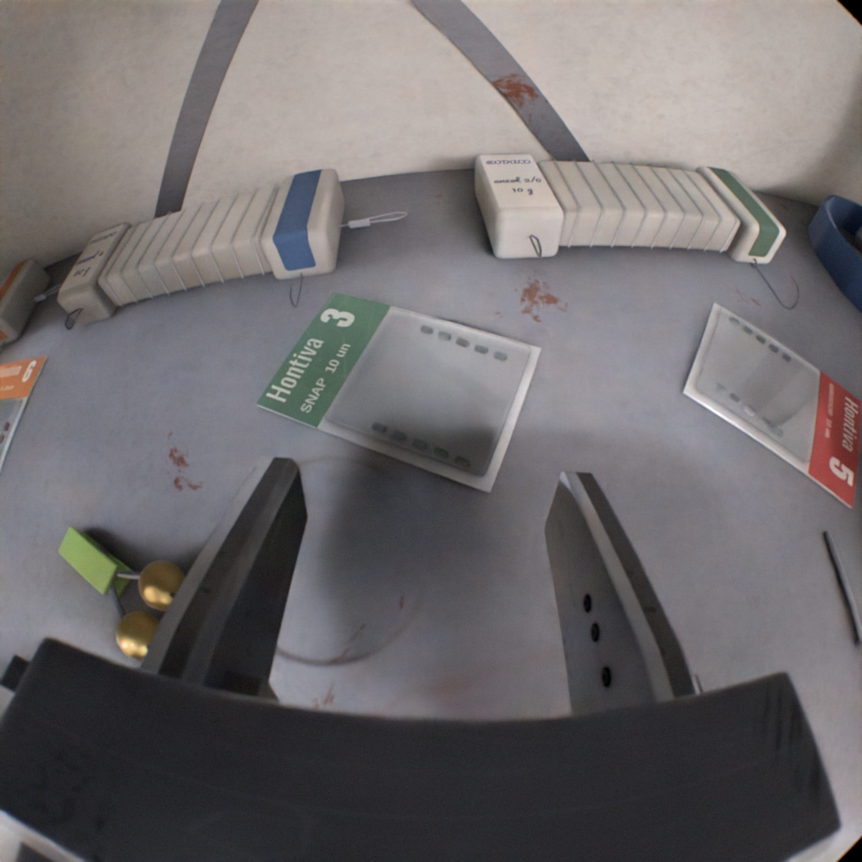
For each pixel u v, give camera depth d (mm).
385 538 126
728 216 155
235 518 74
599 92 175
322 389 151
